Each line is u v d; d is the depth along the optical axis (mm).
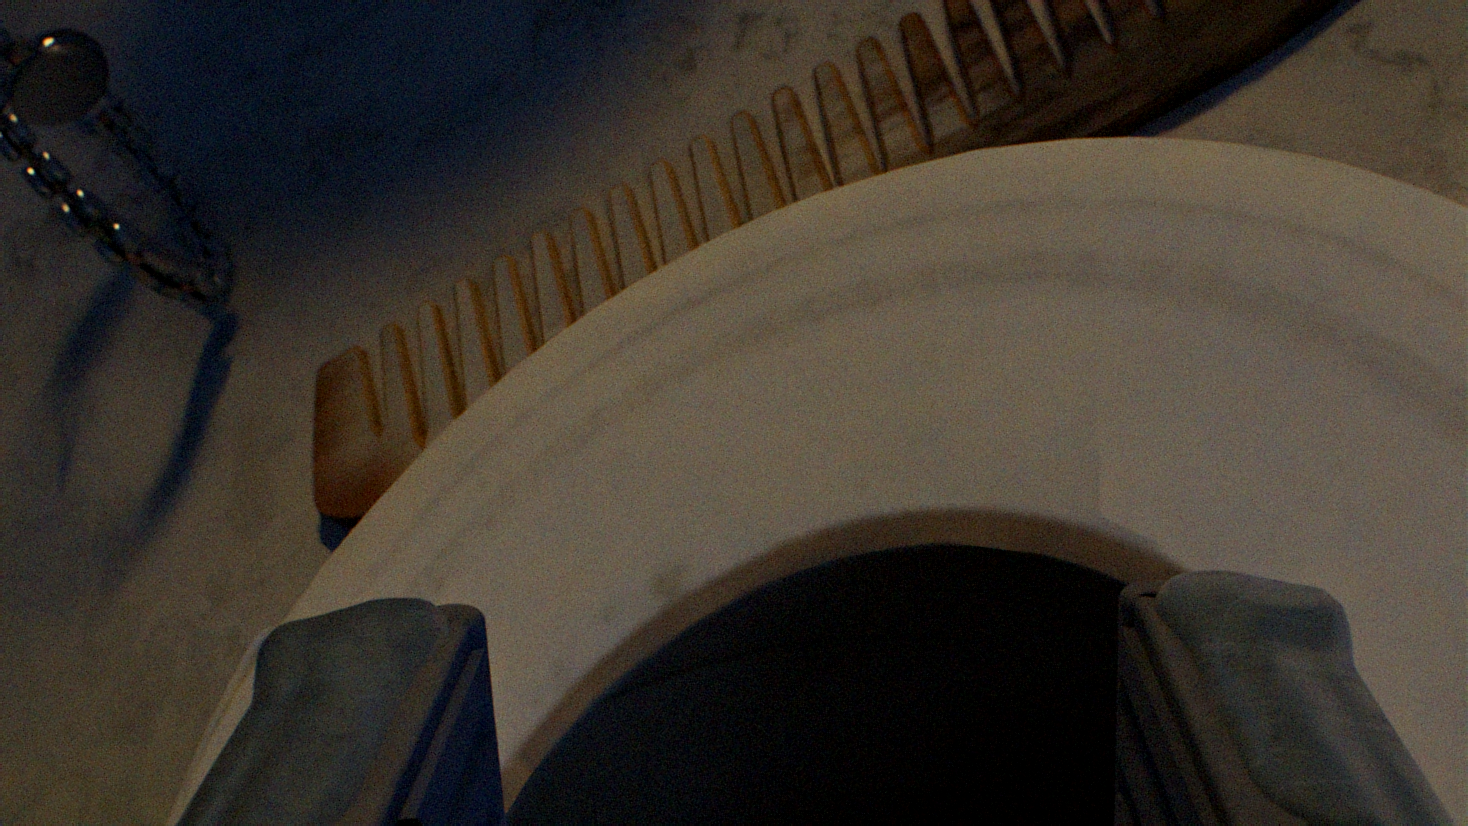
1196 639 129
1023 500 170
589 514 191
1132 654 134
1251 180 172
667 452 189
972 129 324
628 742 189
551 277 355
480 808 134
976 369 177
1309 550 158
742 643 186
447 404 355
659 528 187
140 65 441
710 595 182
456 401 356
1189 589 134
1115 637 181
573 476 194
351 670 126
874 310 184
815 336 186
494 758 140
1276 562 159
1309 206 169
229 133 417
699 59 363
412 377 365
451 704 129
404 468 354
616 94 369
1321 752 113
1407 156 293
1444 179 289
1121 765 140
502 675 189
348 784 114
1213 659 125
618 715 186
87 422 406
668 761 194
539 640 188
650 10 373
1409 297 162
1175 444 166
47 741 380
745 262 194
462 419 204
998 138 321
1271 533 160
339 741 117
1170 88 310
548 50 381
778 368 187
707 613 182
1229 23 309
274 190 404
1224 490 163
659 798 196
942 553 175
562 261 361
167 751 365
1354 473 158
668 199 349
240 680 207
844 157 334
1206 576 136
